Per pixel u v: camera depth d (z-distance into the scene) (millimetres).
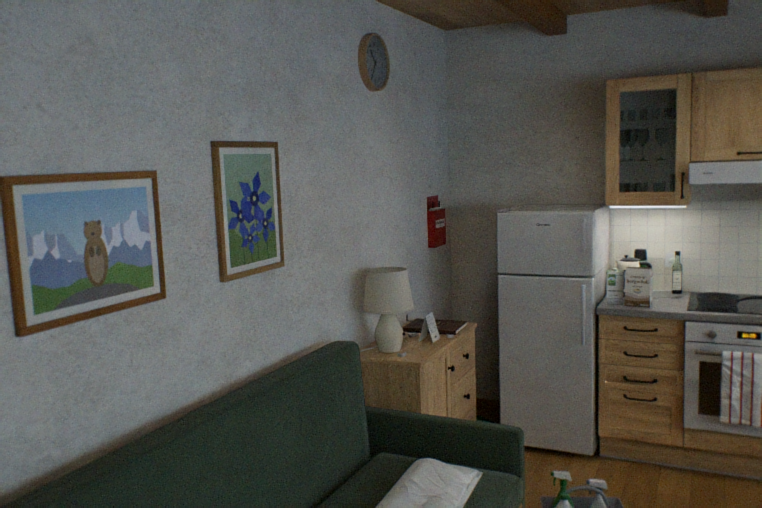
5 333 1822
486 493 2757
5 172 1812
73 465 2025
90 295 2045
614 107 3944
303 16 3083
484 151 4655
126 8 2167
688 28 4024
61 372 1981
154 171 2260
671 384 3775
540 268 3955
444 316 4771
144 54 2239
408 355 3446
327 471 2882
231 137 2647
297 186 3070
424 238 4414
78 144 2016
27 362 1882
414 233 4267
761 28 3865
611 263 4388
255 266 2774
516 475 2940
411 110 4184
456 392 3811
